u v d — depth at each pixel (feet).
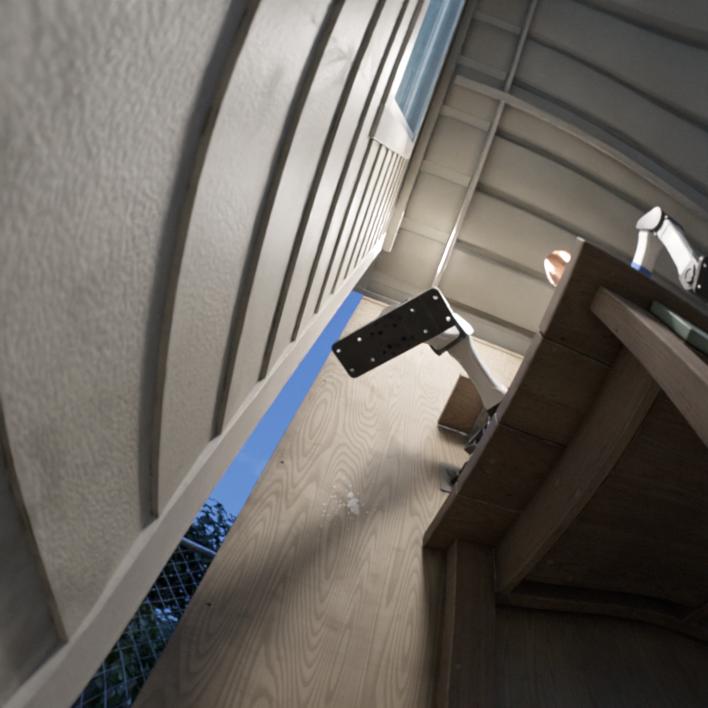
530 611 2.314
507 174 6.306
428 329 2.280
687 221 5.816
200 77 0.630
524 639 2.080
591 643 2.082
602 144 5.488
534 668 1.872
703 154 5.323
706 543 1.910
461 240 6.985
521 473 2.359
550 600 2.236
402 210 6.659
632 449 1.762
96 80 0.391
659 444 1.729
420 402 4.460
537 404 2.189
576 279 1.924
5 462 0.469
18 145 0.327
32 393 0.490
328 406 3.874
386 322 2.303
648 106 5.273
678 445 1.712
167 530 1.240
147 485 1.083
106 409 0.750
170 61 0.518
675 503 1.837
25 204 0.370
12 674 0.606
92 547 0.772
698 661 2.151
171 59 0.517
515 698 1.682
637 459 1.777
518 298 6.991
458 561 2.421
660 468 1.774
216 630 1.708
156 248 0.763
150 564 1.139
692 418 0.941
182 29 0.497
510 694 1.700
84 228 0.513
